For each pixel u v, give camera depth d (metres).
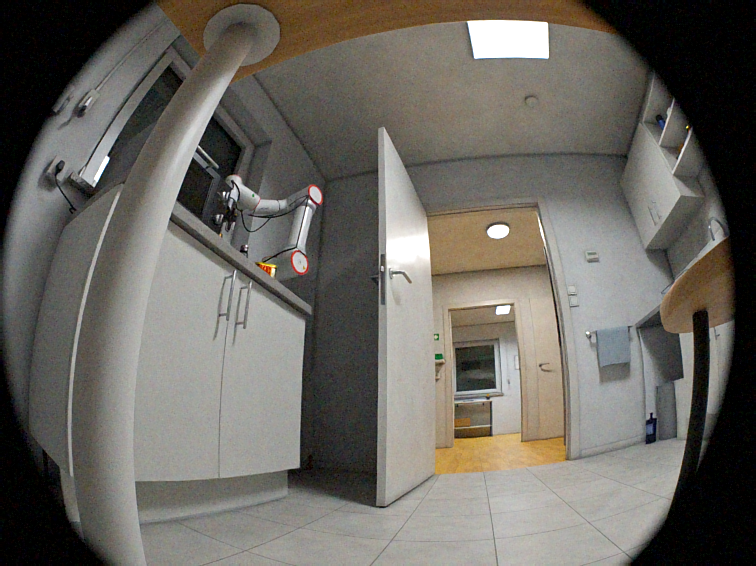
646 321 1.754
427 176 2.931
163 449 0.706
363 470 2.261
